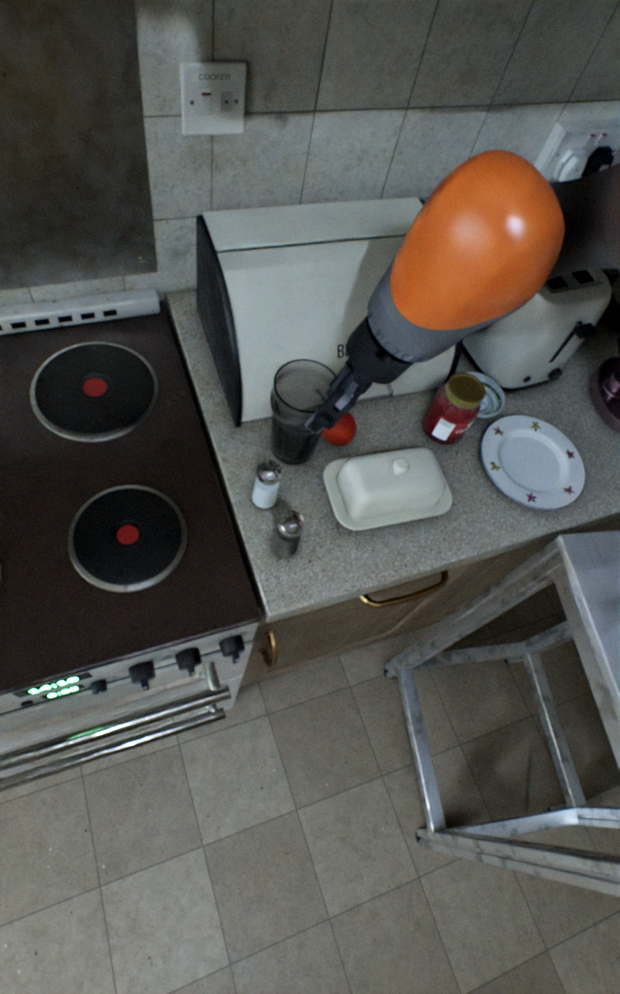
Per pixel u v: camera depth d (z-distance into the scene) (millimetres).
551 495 874
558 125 930
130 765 1430
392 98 808
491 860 1059
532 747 1595
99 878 1309
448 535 830
